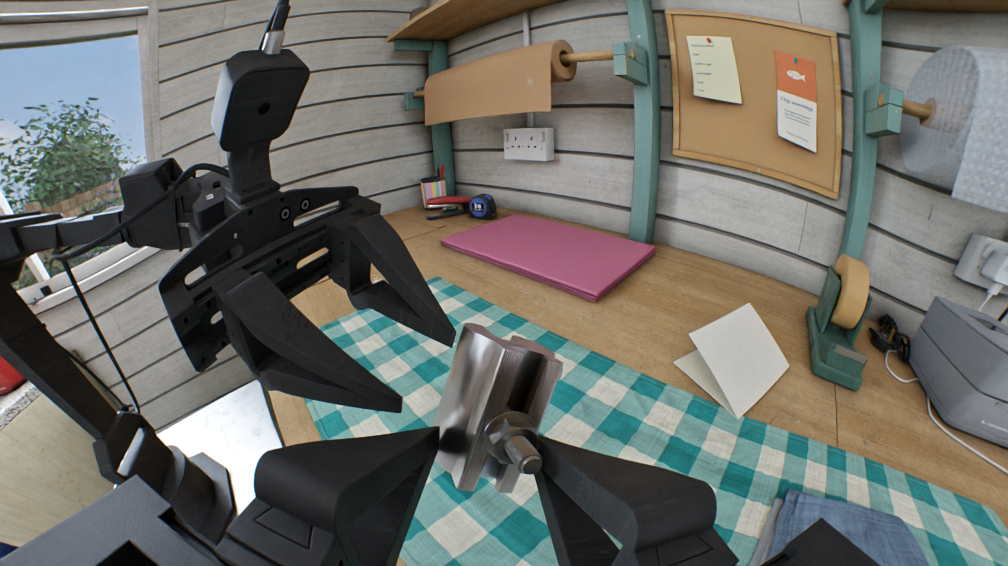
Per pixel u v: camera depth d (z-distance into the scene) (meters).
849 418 0.156
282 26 0.077
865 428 0.131
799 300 0.393
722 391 0.260
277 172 0.731
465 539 0.159
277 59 0.084
